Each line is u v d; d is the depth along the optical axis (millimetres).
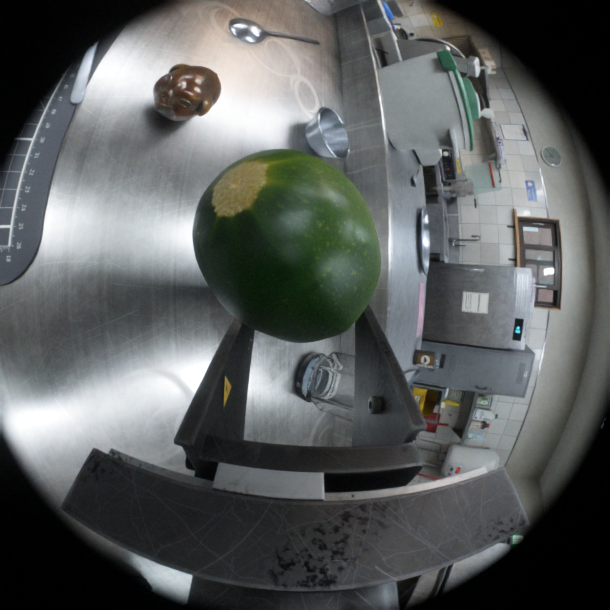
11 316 62
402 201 570
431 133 407
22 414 61
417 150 719
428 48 392
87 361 100
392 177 500
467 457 1709
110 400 111
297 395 264
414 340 796
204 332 167
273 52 179
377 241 53
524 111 1294
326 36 257
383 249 289
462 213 2018
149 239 129
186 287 154
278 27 174
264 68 175
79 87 60
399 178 551
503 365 1489
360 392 94
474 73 388
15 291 64
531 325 1614
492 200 1793
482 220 1892
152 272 133
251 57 160
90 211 96
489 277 1430
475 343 1509
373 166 287
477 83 1551
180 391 152
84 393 97
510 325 1330
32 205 64
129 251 119
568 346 1322
